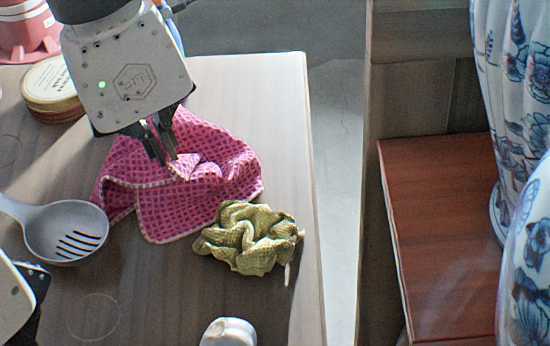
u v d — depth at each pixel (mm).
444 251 603
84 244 653
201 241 628
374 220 823
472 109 732
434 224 631
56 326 574
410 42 664
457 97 721
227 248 612
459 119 740
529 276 277
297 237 639
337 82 1962
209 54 2104
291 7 2298
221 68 882
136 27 577
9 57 1222
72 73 570
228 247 621
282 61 888
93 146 771
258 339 559
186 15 2291
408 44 665
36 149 770
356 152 1725
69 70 572
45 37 1237
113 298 599
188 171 668
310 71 2010
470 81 709
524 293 280
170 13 610
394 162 702
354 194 1608
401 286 581
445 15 646
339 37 2142
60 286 611
